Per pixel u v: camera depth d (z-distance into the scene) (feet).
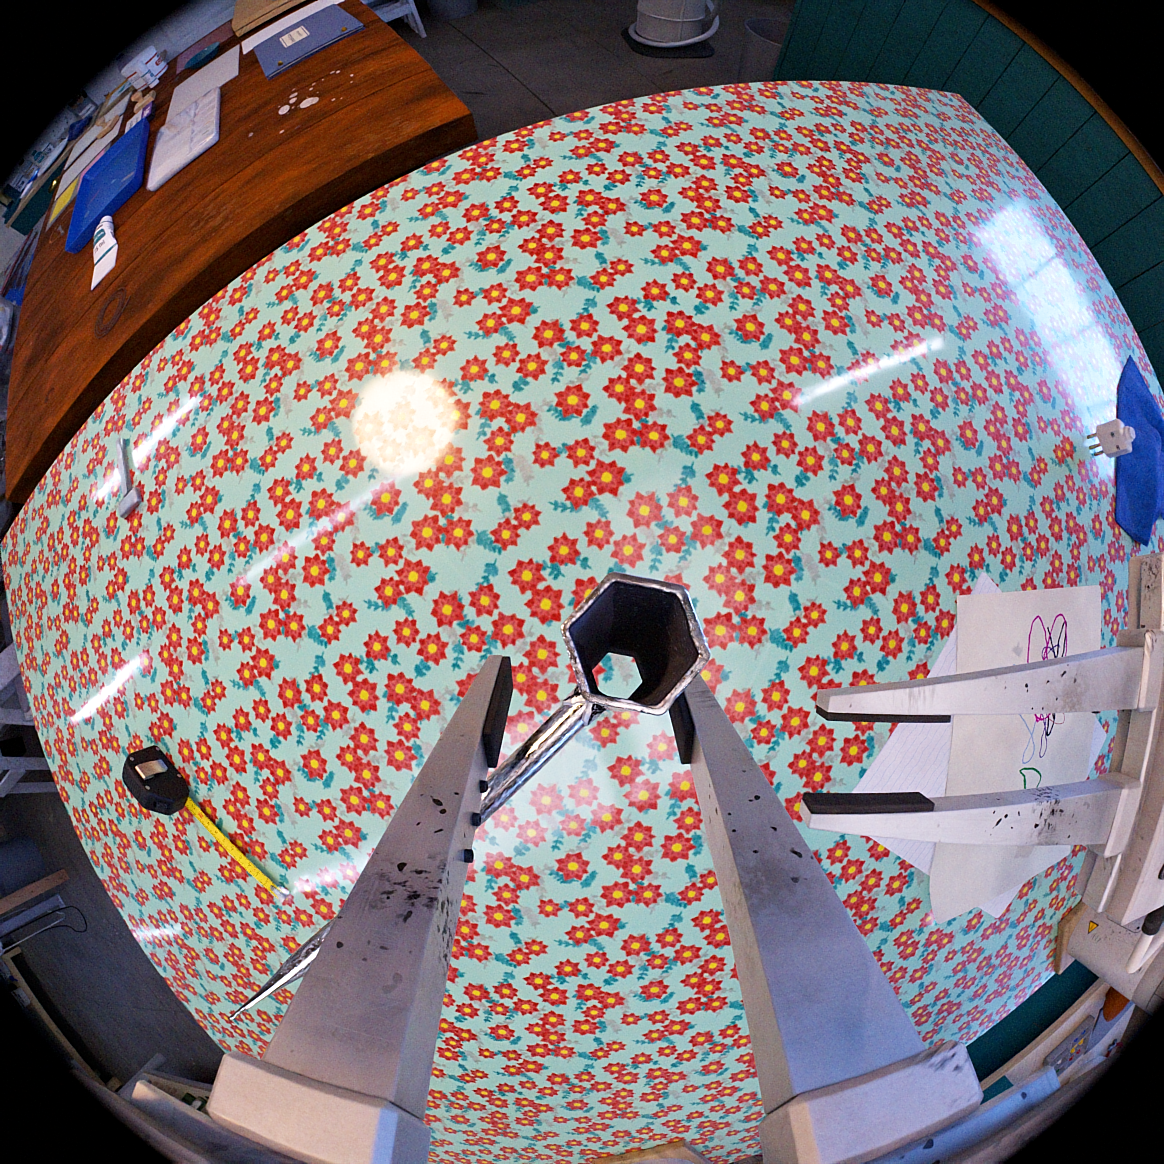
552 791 1.058
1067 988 1.405
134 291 1.189
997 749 1.033
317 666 1.073
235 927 1.065
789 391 1.066
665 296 1.076
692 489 1.066
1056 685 0.288
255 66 1.222
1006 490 1.050
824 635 1.054
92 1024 3.734
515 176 1.091
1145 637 0.263
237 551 1.083
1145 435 0.974
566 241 1.083
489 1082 1.041
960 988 1.016
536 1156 1.027
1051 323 1.055
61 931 3.776
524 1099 1.037
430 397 1.080
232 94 1.217
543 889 1.054
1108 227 1.318
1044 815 0.280
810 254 1.072
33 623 1.101
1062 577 1.041
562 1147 1.027
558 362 1.076
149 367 1.104
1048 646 1.035
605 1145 1.025
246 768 1.072
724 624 1.059
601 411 1.072
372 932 0.179
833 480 1.060
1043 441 1.050
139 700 1.083
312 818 1.067
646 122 1.090
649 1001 1.041
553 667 1.064
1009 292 1.060
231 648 1.079
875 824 0.313
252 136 1.197
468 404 1.078
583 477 1.070
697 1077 1.030
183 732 1.078
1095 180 1.161
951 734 1.040
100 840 1.080
